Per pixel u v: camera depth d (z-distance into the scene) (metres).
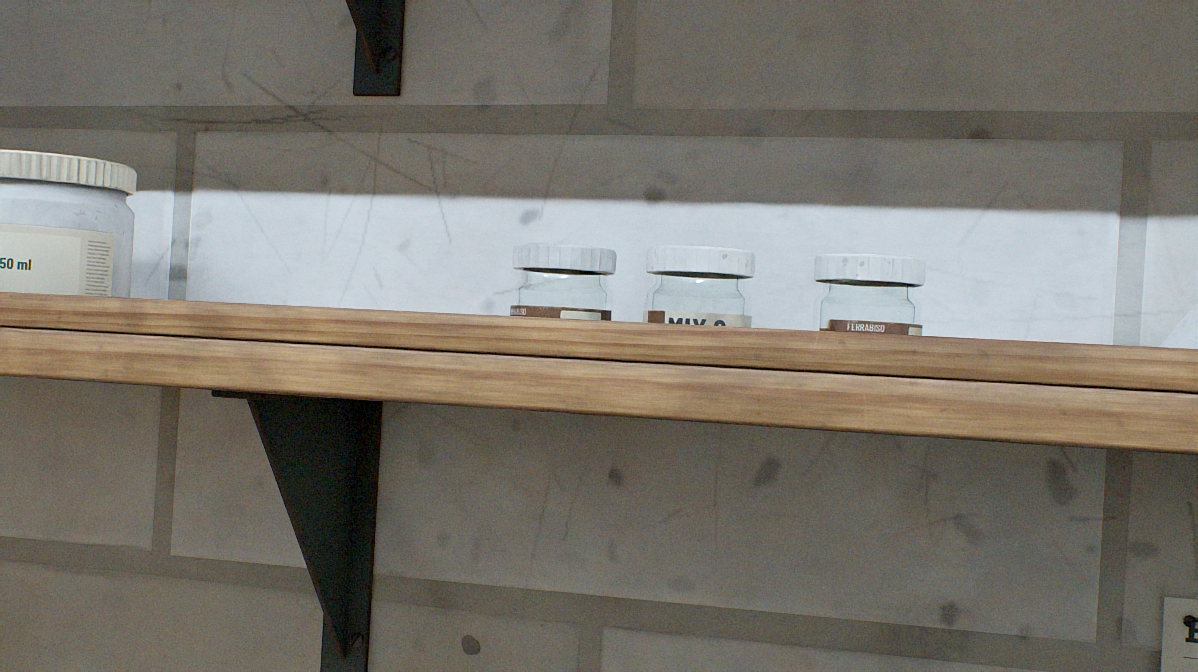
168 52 0.755
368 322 0.556
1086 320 0.629
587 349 0.532
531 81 0.701
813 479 0.659
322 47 0.731
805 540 0.659
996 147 0.641
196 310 0.576
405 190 0.717
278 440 0.637
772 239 0.667
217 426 0.742
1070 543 0.629
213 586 0.741
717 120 0.677
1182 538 0.616
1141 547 0.621
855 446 0.654
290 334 0.565
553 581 0.691
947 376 0.498
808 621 0.660
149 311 0.582
